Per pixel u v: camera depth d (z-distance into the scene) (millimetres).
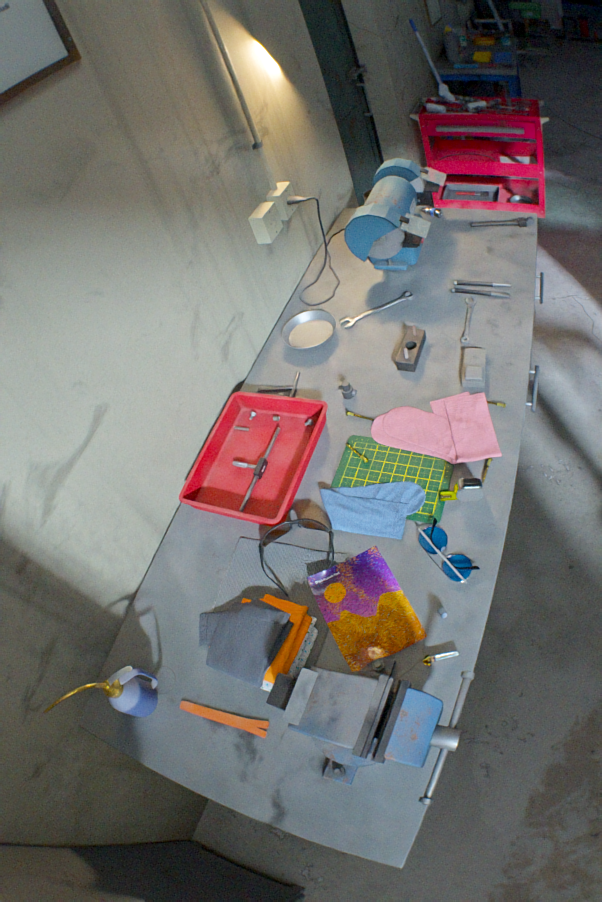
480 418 1088
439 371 1201
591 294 2368
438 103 2595
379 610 910
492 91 3299
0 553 755
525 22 5190
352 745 631
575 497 1792
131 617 1034
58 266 787
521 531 1786
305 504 1089
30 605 820
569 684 1410
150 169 932
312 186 1583
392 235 1311
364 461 1096
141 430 1056
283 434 1211
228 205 1198
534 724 1372
